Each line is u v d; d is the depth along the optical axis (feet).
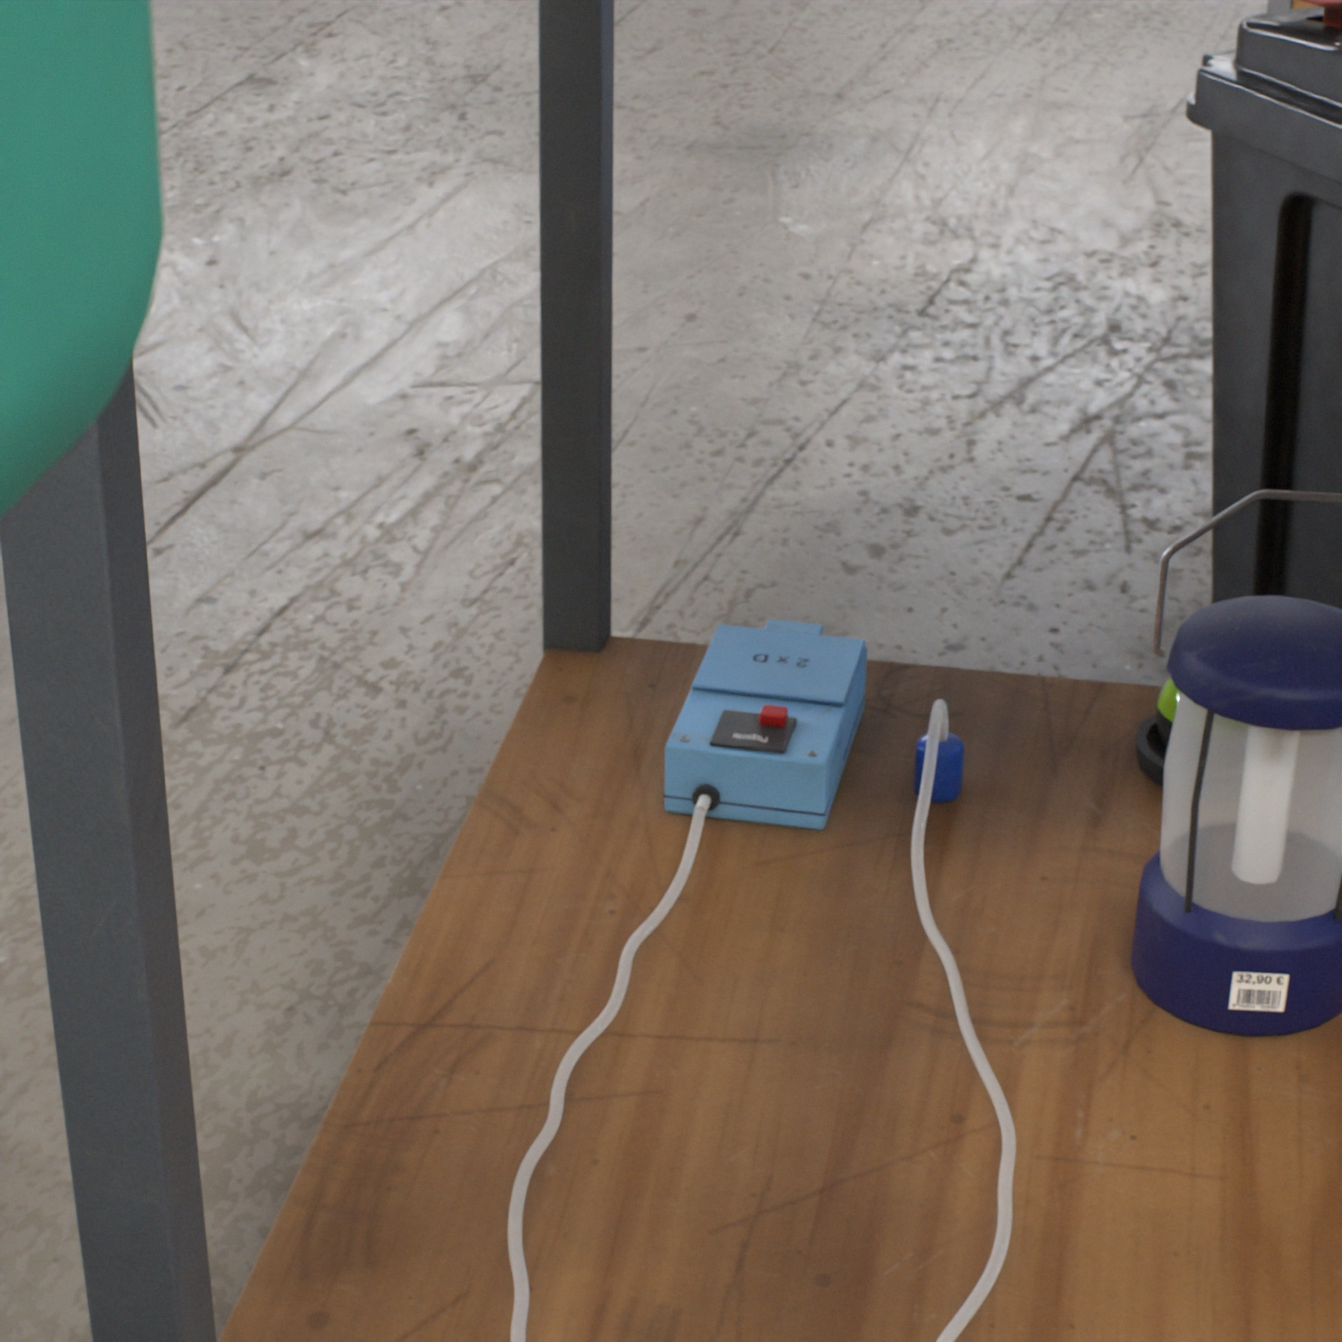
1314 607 4.331
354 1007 5.397
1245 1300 3.879
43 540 2.801
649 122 10.424
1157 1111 4.266
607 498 5.479
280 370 8.232
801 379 8.221
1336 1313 3.854
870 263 9.105
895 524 7.354
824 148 10.176
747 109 10.588
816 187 9.780
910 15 11.839
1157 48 11.470
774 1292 3.888
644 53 11.250
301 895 5.743
